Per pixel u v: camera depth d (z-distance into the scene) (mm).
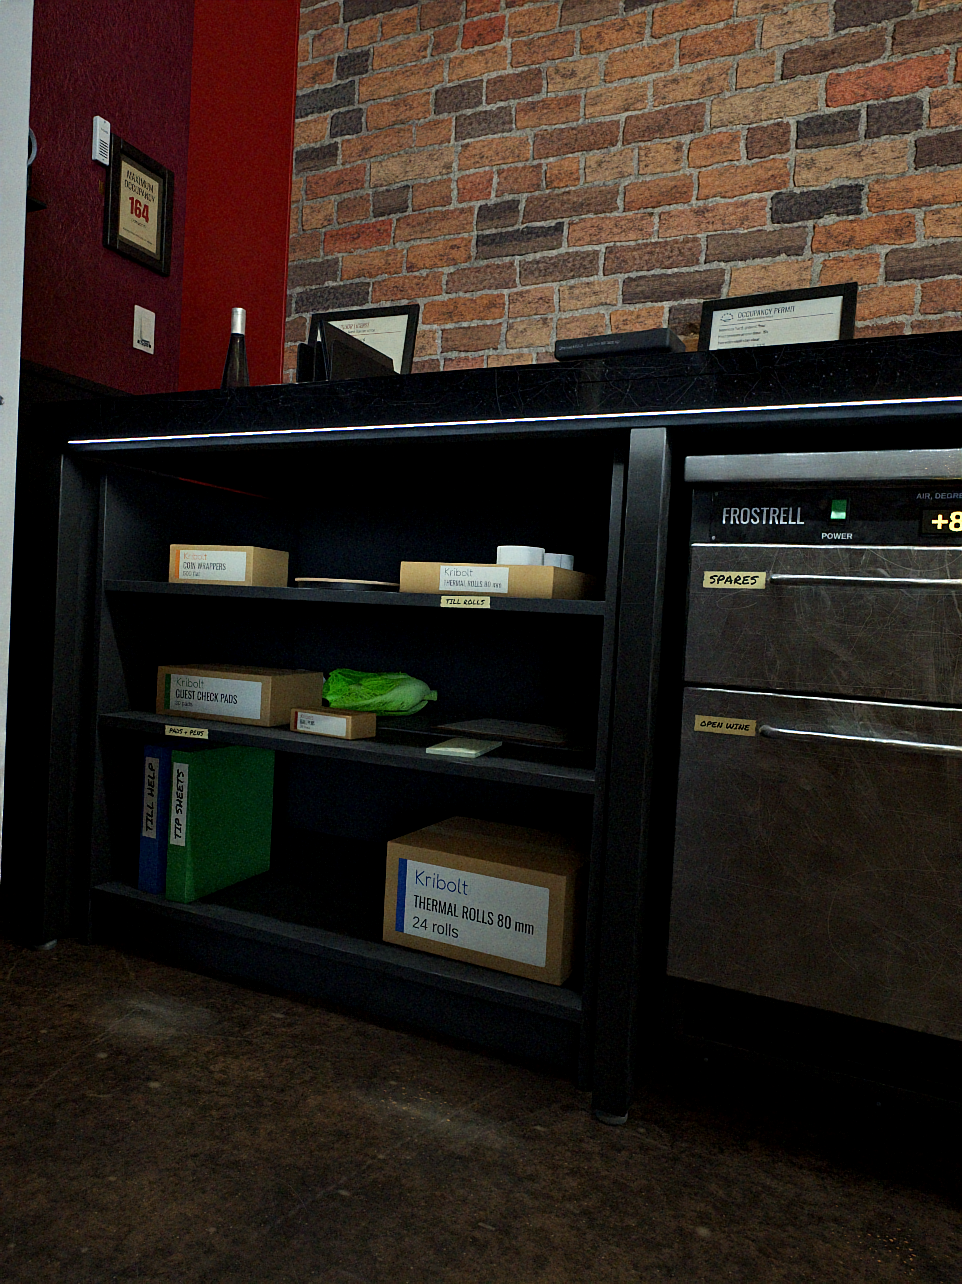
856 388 1062
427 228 2215
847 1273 971
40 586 1713
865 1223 1056
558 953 1402
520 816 2044
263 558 1743
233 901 1721
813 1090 1269
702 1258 982
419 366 2227
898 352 1043
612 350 1424
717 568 1209
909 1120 1217
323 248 2349
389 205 2262
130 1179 1064
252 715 1707
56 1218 991
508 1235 1002
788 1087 1284
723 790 1207
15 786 2135
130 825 1844
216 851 1768
